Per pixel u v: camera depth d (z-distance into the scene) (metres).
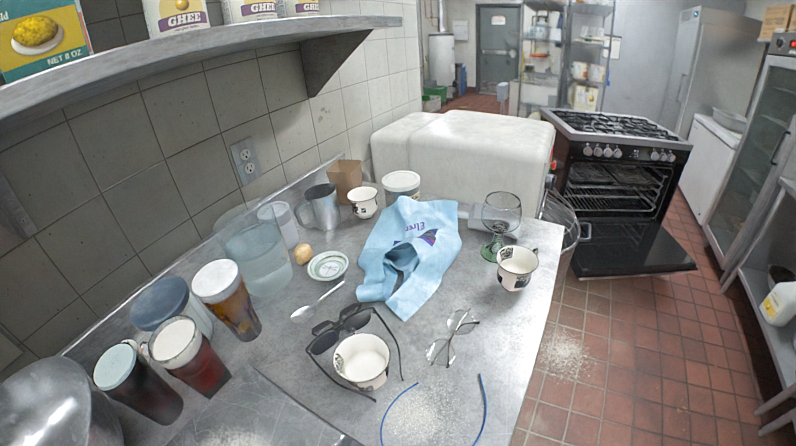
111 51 0.199
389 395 0.424
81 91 0.219
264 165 0.755
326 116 0.914
